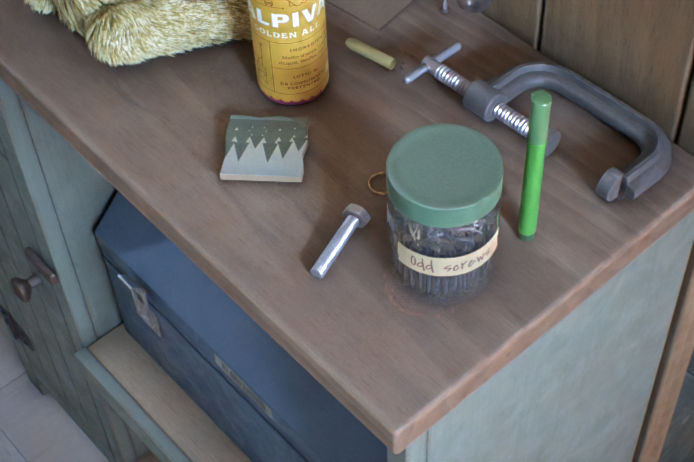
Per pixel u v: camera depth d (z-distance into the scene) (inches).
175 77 38.43
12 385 71.87
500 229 34.28
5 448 69.29
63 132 37.99
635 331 39.02
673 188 34.99
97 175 49.59
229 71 38.51
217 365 47.69
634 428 45.57
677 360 43.49
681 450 56.46
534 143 31.01
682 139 36.14
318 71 36.69
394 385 31.29
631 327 38.52
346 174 35.72
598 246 33.80
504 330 32.21
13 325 65.69
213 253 34.09
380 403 30.97
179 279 48.23
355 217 34.07
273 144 36.09
